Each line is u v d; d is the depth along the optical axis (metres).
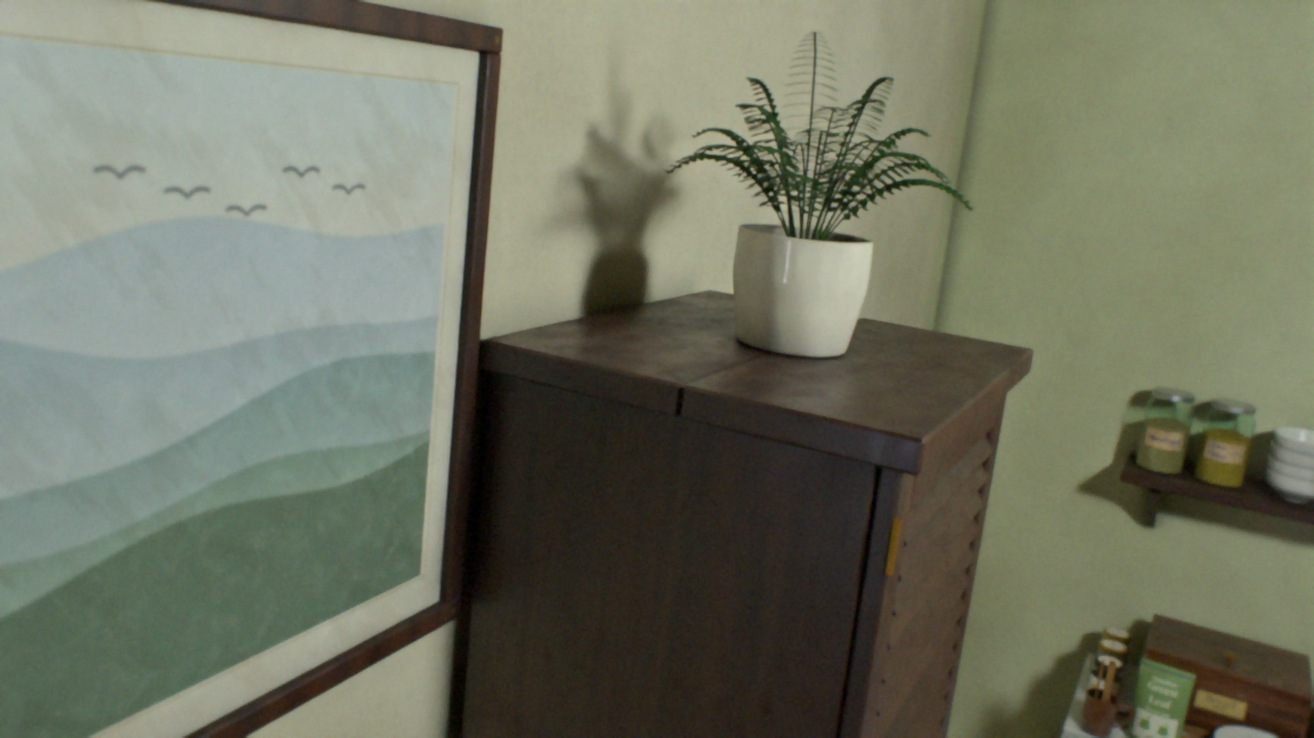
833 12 1.910
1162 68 2.724
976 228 2.980
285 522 0.948
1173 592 2.868
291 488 0.946
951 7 2.587
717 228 1.651
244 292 0.861
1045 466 2.976
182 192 0.793
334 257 0.940
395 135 0.979
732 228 1.700
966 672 3.151
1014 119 2.900
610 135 1.326
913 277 2.746
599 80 1.281
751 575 1.047
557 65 1.200
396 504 1.078
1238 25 2.638
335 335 0.959
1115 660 2.685
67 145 0.709
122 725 0.835
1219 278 2.725
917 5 2.342
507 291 1.196
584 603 1.140
